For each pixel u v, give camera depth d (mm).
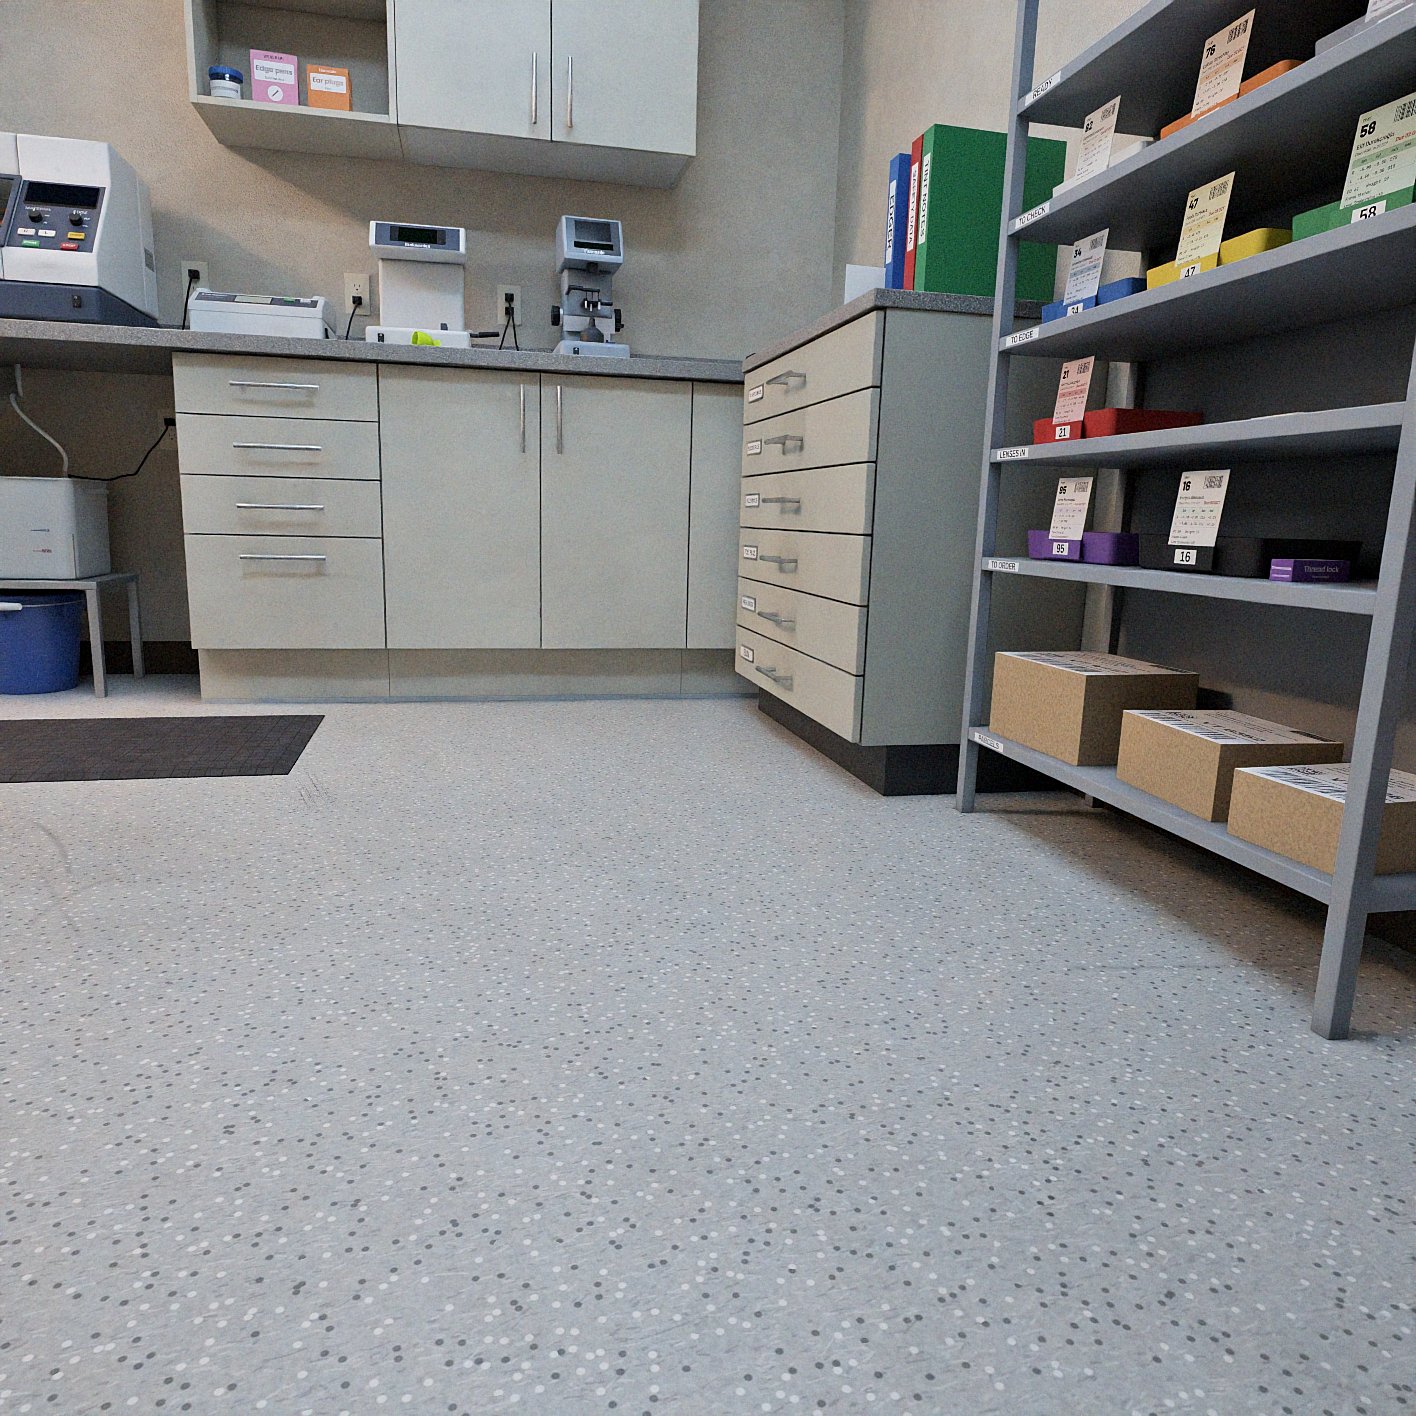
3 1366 620
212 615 2580
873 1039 1040
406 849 1578
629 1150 848
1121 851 1669
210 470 2516
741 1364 637
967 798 1859
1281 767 1228
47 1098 897
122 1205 764
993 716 1783
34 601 2677
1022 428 1877
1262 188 1410
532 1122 882
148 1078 933
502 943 1246
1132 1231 767
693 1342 653
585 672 2881
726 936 1286
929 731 1954
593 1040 1023
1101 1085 967
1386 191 1049
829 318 1989
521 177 3071
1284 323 1414
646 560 2792
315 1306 673
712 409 2753
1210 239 1300
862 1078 967
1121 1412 610
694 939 1274
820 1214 776
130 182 2663
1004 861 1603
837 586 1985
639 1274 710
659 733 2470
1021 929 1335
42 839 1577
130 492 3005
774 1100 926
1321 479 1413
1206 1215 788
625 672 2906
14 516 2611
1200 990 1173
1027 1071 988
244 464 2529
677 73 2813
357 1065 965
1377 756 1007
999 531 1907
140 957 1179
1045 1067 996
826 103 3221
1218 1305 696
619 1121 888
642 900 1397
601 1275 708
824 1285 704
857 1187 809
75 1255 712
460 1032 1031
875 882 1493
